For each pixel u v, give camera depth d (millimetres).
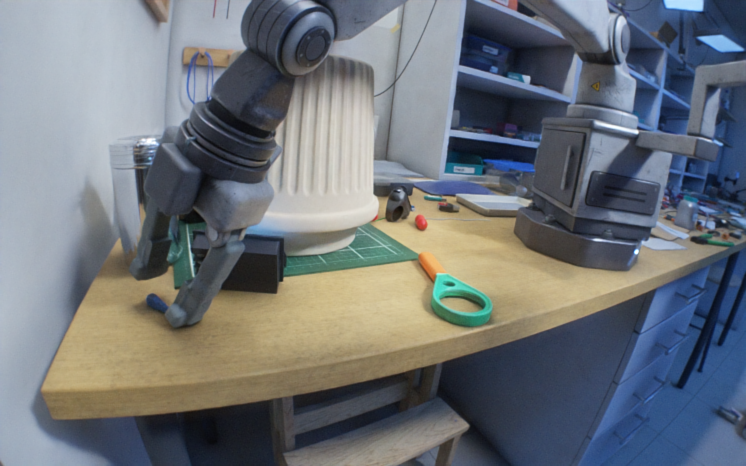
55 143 258
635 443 1024
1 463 112
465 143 1550
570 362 801
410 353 293
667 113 2083
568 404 797
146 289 304
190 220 483
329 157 394
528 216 593
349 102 401
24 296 195
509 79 1132
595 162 486
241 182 222
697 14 2386
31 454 155
